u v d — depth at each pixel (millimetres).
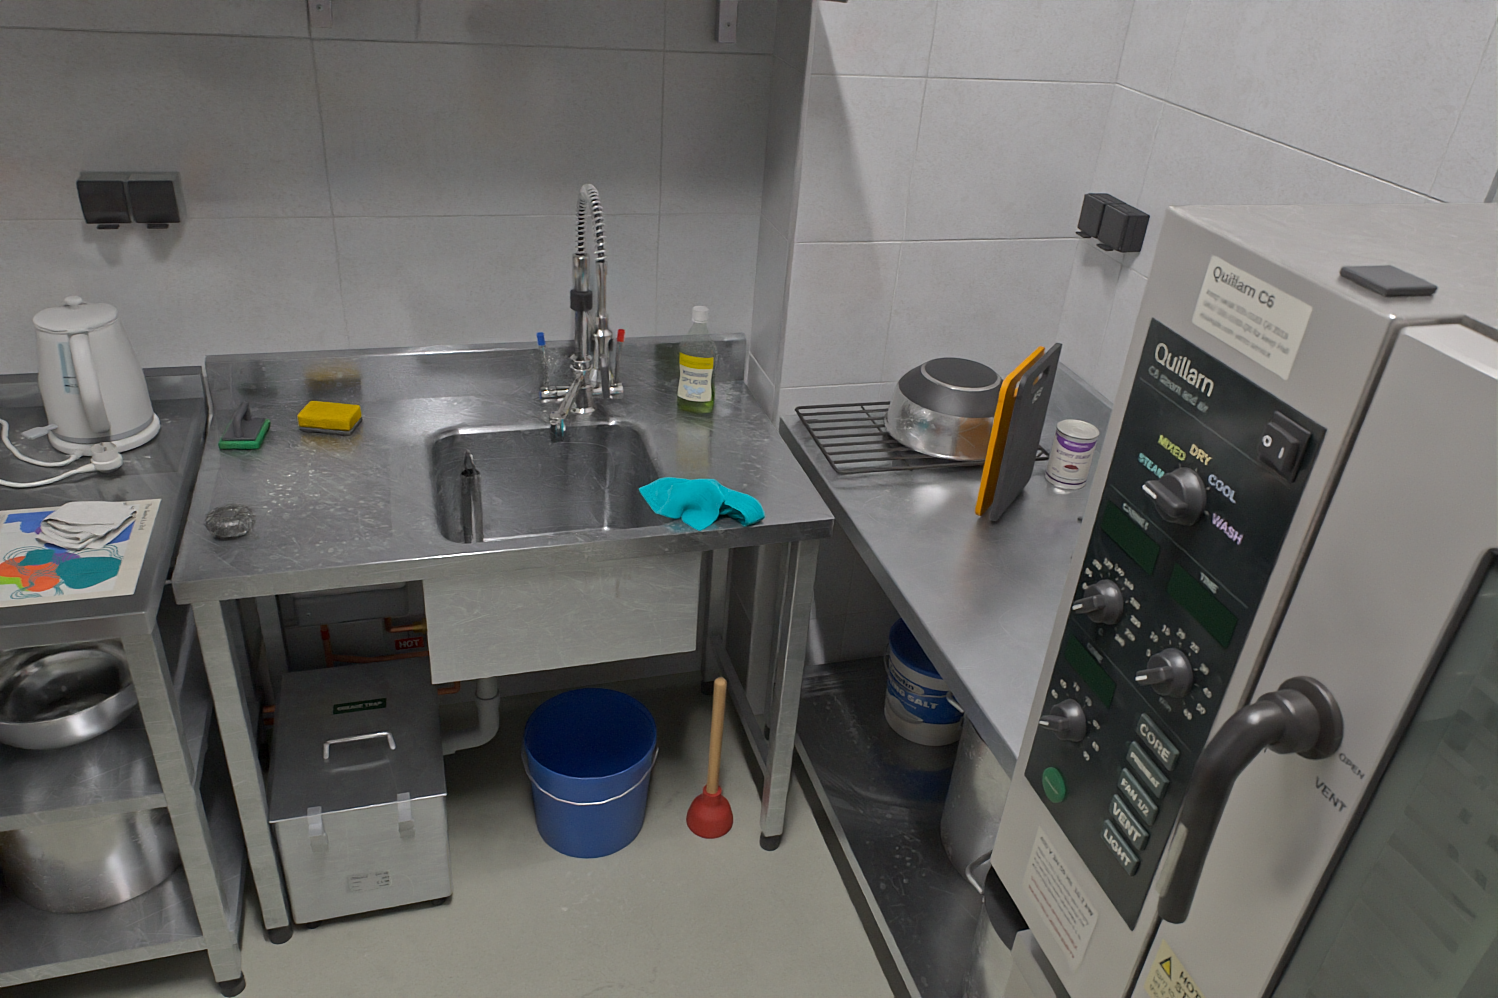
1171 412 813
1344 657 680
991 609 1708
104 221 1817
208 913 1845
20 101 1748
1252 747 686
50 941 1838
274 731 2267
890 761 2337
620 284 2204
